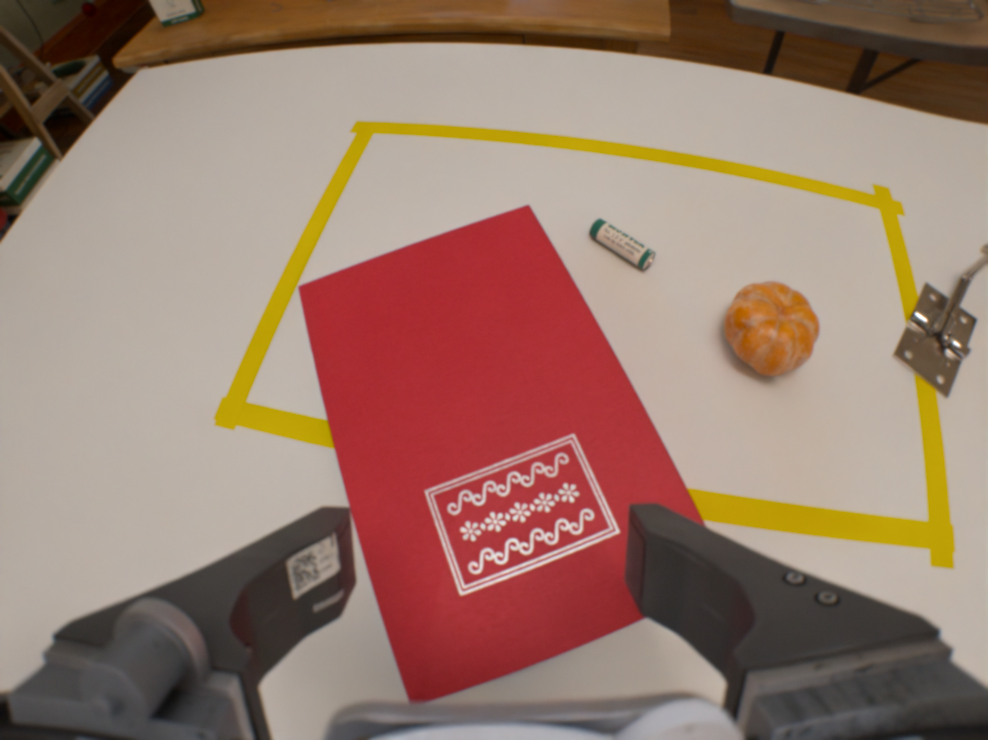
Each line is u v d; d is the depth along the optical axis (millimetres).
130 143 516
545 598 222
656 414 312
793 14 510
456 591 227
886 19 503
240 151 472
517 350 279
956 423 285
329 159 448
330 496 308
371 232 400
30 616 281
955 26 489
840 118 425
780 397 308
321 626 129
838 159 399
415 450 259
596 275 362
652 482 241
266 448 326
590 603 219
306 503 307
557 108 451
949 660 69
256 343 363
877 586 249
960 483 267
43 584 292
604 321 345
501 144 433
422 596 227
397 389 275
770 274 350
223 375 354
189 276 402
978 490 263
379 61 519
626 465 246
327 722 248
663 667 248
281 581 117
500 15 568
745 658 77
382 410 271
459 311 294
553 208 394
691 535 127
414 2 608
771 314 290
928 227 359
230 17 671
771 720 64
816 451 290
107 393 358
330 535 132
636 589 139
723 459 295
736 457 295
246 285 390
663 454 246
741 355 304
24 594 289
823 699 66
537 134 435
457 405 268
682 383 320
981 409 286
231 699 71
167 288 399
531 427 259
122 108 563
